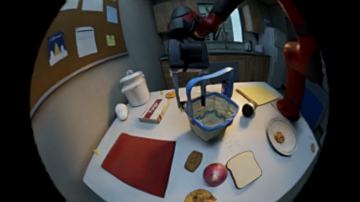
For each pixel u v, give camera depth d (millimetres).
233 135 313
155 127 429
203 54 238
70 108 225
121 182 202
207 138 278
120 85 650
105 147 339
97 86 422
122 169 244
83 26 196
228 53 1514
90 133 333
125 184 198
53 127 102
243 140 280
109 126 495
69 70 202
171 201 158
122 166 256
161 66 1780
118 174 223
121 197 150
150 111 485
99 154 299
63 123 170
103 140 379
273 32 885
